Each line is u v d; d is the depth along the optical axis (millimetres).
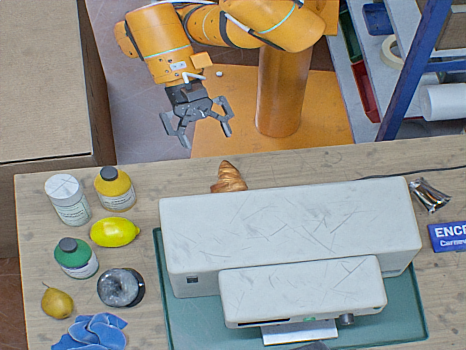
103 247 1987
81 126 2155
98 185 1907
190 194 2044
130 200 1981
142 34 1909
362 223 1749
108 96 3121
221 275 1704
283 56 2484
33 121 2162
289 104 2790
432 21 1830
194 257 1718
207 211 1760
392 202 1768
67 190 1835
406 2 2141
